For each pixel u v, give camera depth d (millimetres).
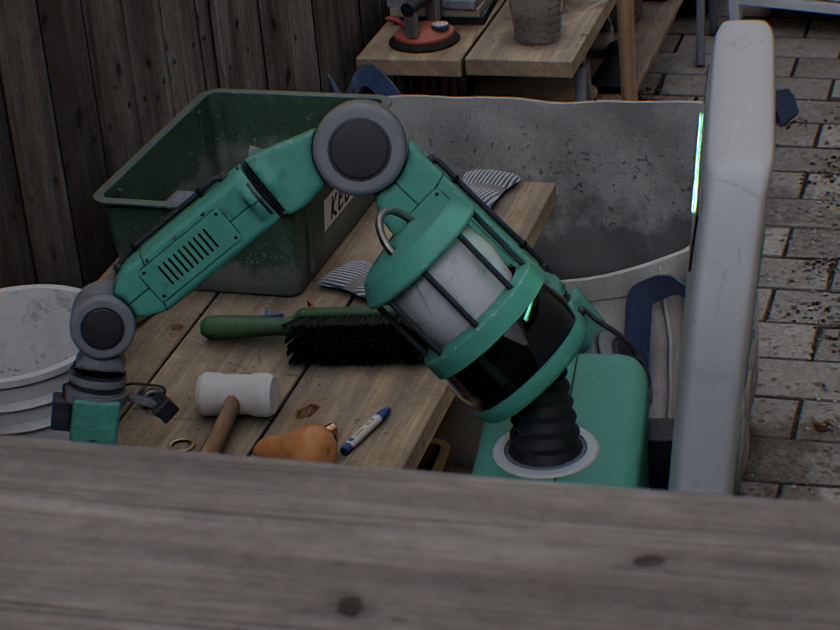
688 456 1711
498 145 4129
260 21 3920
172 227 2235
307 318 2871
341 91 4388
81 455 731
